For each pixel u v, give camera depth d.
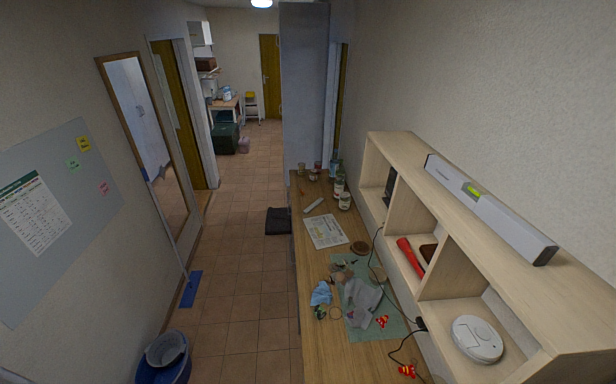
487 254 0.483
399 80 1.160
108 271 1.398
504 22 0.610
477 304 0.698
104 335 1.349
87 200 1.260
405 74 1.102
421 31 0.966
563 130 0.492
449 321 0.656
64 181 1.133
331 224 1.740
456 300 0.708
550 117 0.514
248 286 2.338
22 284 0.936
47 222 1.042
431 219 0.899
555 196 0.511
